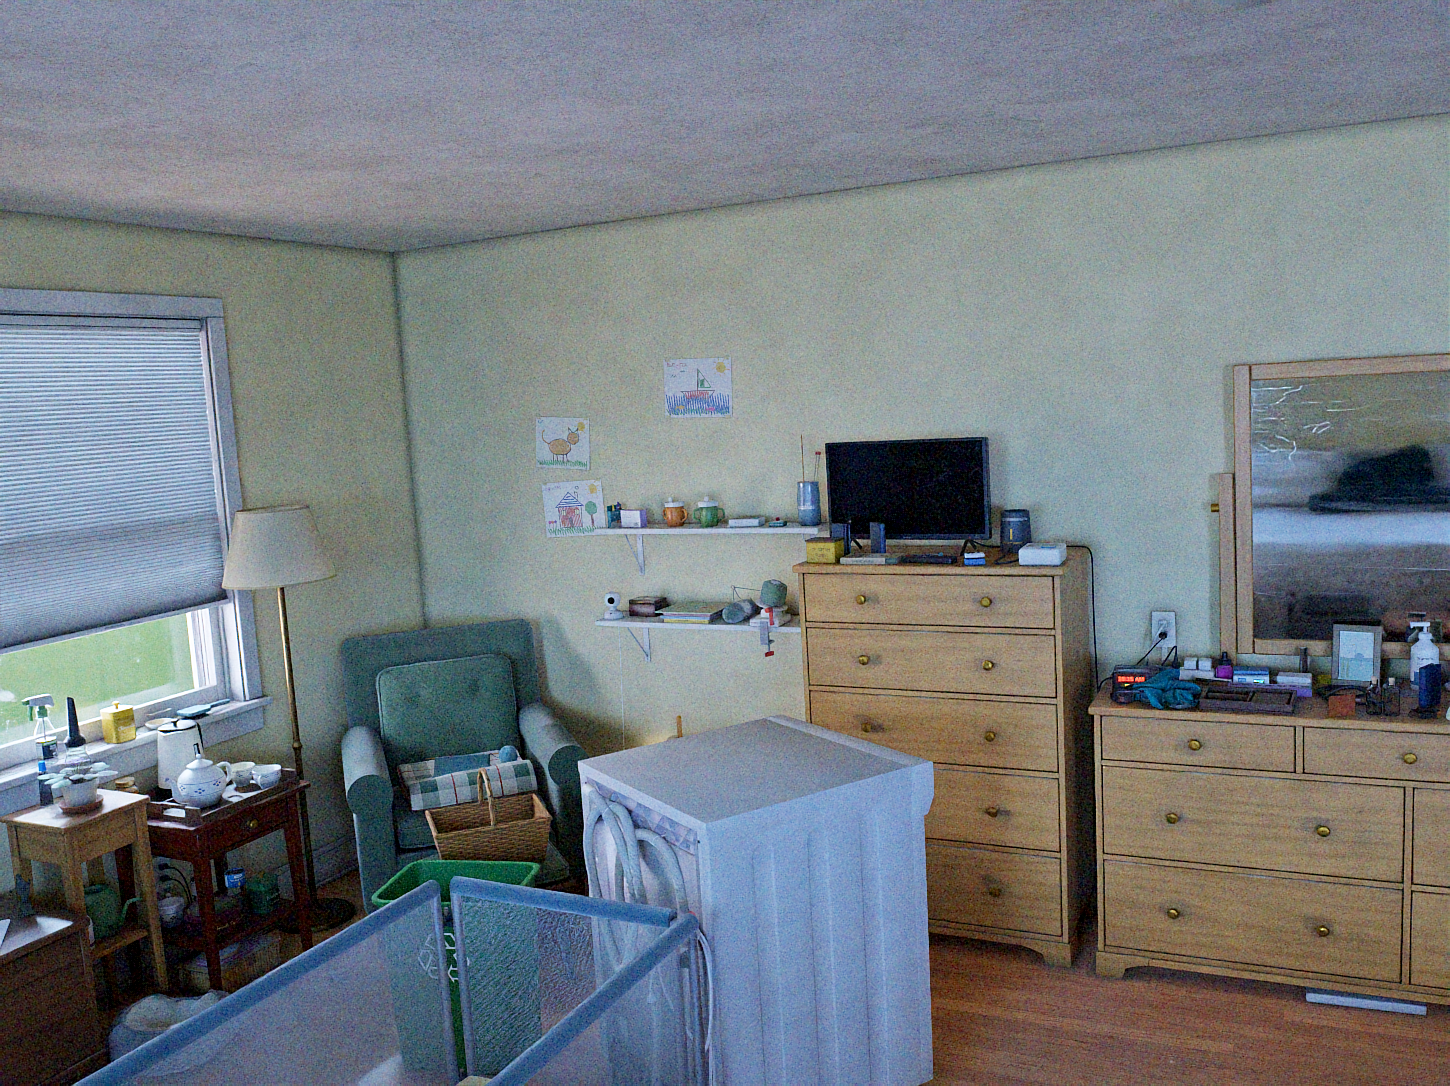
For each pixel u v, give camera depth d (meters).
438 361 5.014
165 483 4.072
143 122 2.632
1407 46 2.608
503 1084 1.903
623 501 4.707
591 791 2.960
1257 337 3.650
